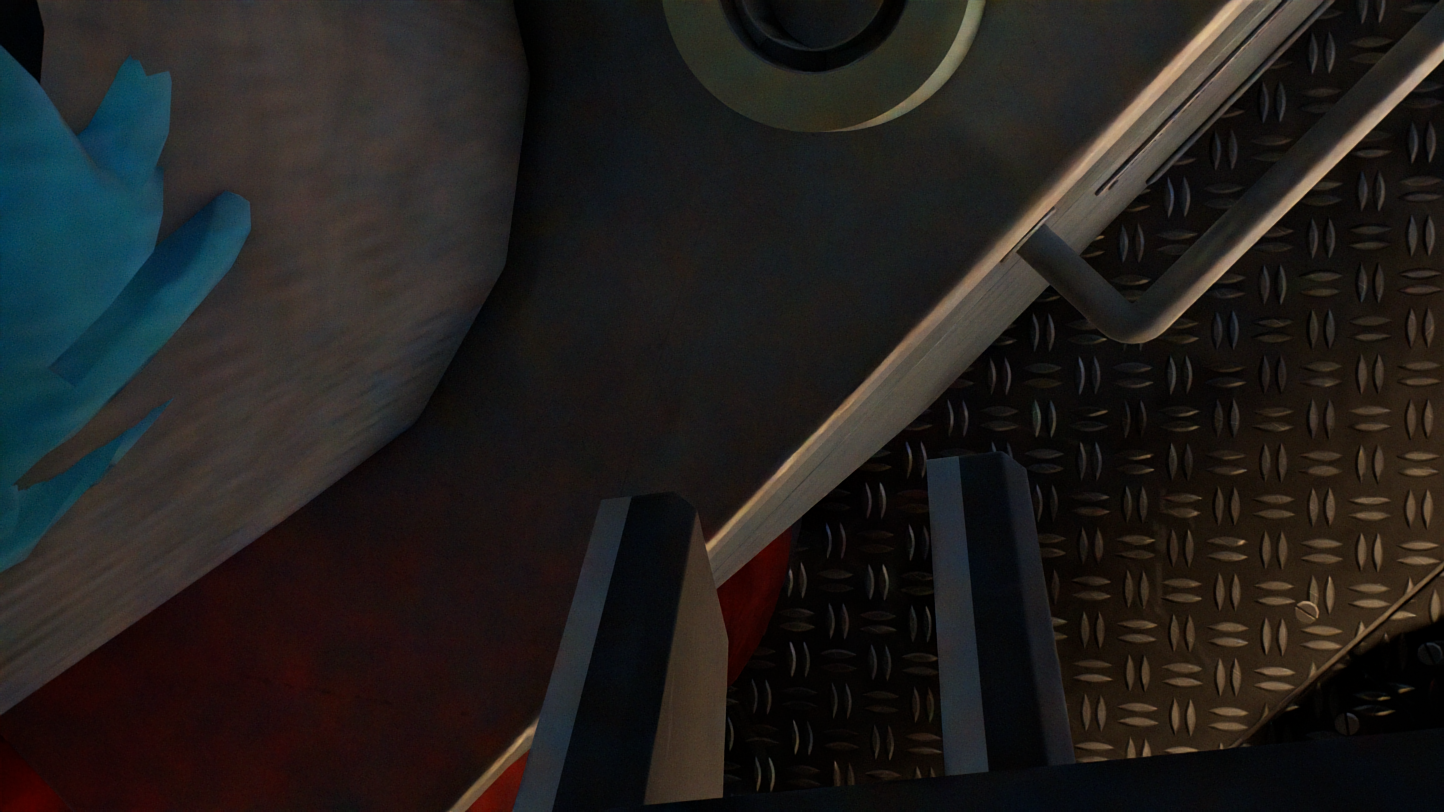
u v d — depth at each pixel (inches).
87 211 7.19
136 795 15.91
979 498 6.39
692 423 13.92
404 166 11.19
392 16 10.83
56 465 7.69
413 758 15.05
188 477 9.53
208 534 10.55
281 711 15.36
